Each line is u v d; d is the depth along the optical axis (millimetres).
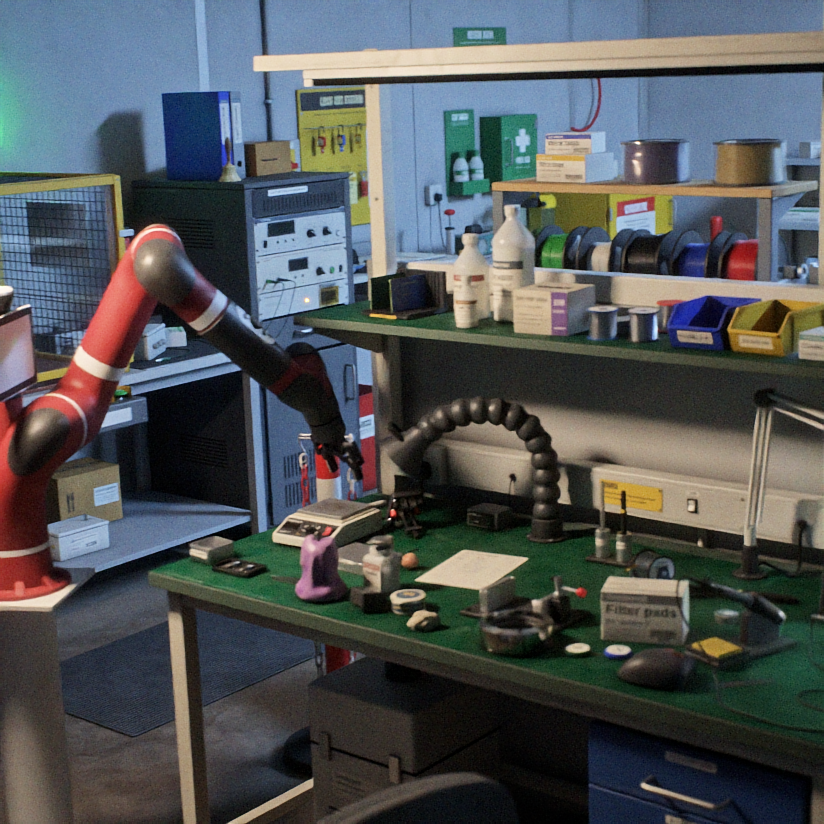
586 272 3347
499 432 3549
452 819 2091
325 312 3460
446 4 7358
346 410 6097
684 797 2464
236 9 6339
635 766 2559
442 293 3387
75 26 5737
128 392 5019
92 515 5624
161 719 4364
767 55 2530
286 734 4245
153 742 4225
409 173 7283
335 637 2940
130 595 5429
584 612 2847
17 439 3092
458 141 7524
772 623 2672
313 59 3142
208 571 3186
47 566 3197
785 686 2502
